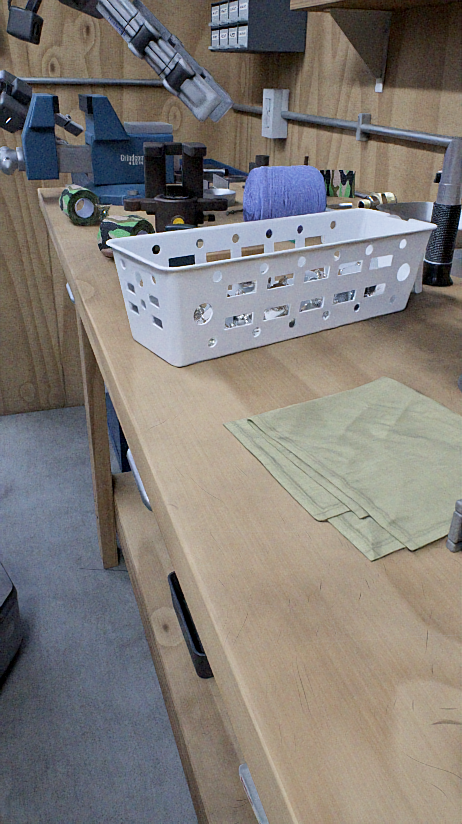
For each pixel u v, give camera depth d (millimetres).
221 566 308
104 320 605
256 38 1465
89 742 1184
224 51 1633
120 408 483
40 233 2041
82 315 683
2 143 1891
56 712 1238
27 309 2136
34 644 1383
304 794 211
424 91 1117
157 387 480
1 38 1773
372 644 268
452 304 674
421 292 709
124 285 531
